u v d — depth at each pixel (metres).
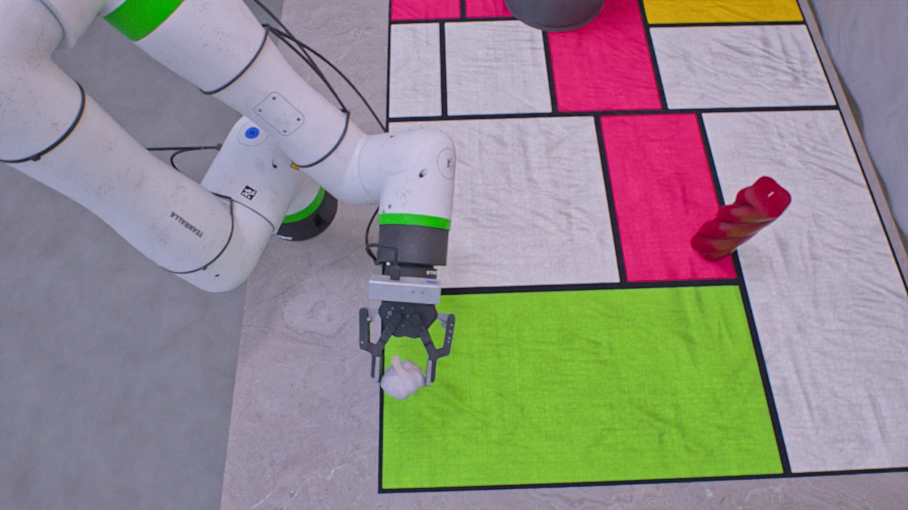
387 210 0.669
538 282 0.945
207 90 0.586
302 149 0.672
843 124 1.067
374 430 0.853
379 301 0.936
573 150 1.050
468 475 0.824
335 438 0.848
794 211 0.993
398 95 1.107
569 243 0.973
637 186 1.017
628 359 0.890
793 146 1.048
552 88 1.109
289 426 0.856
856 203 0.998
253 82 0.585
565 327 0.913
